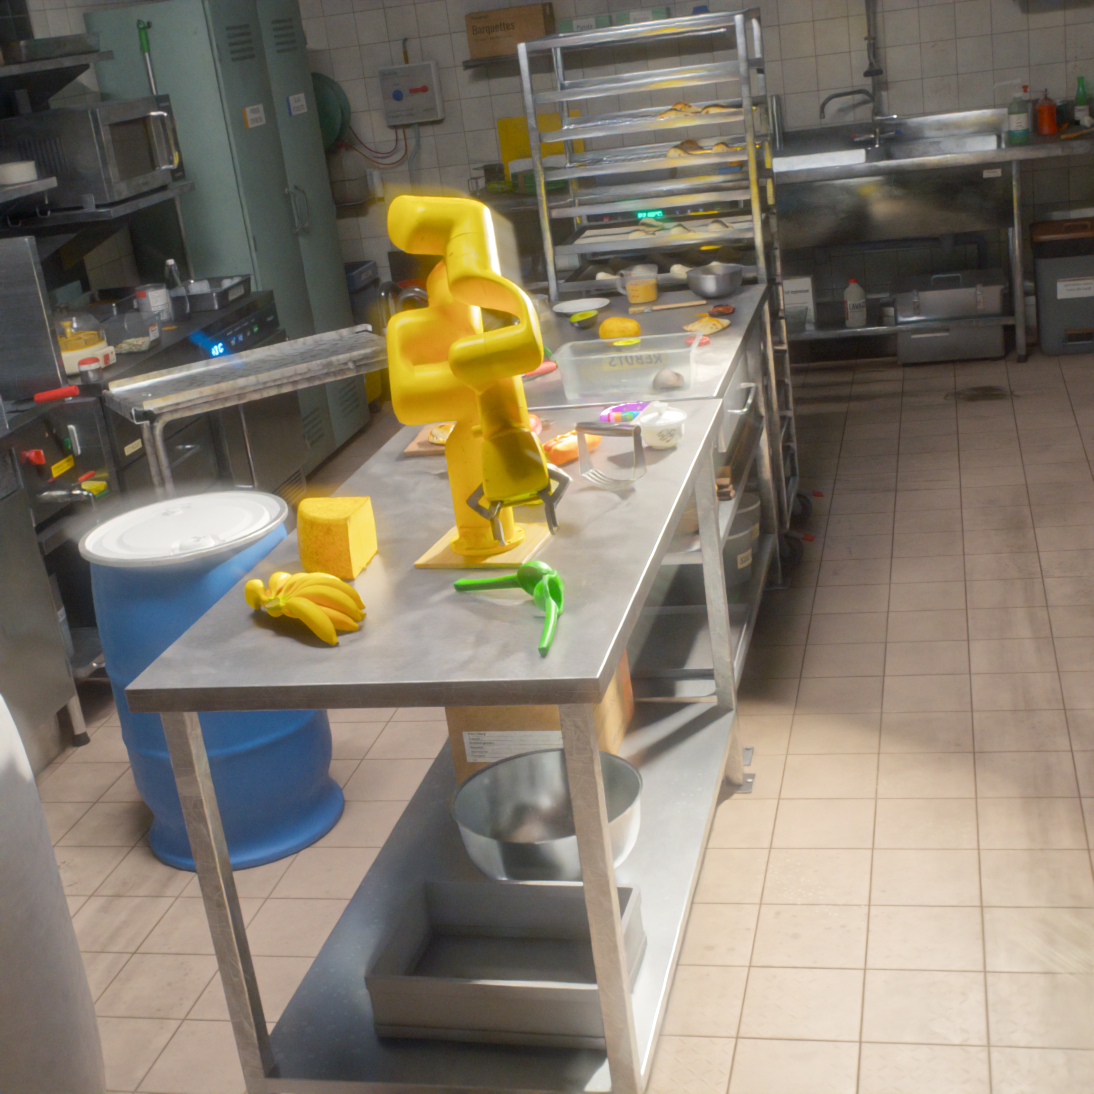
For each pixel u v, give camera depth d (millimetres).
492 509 2433
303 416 6447
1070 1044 2672
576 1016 2485
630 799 3052
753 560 4527
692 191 6842
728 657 3537
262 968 3206
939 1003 2820
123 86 5960
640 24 4853
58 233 5083
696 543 3663
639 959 2681
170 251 6149
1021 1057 2658
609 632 2273
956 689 3973
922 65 7116
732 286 4389
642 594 2453
